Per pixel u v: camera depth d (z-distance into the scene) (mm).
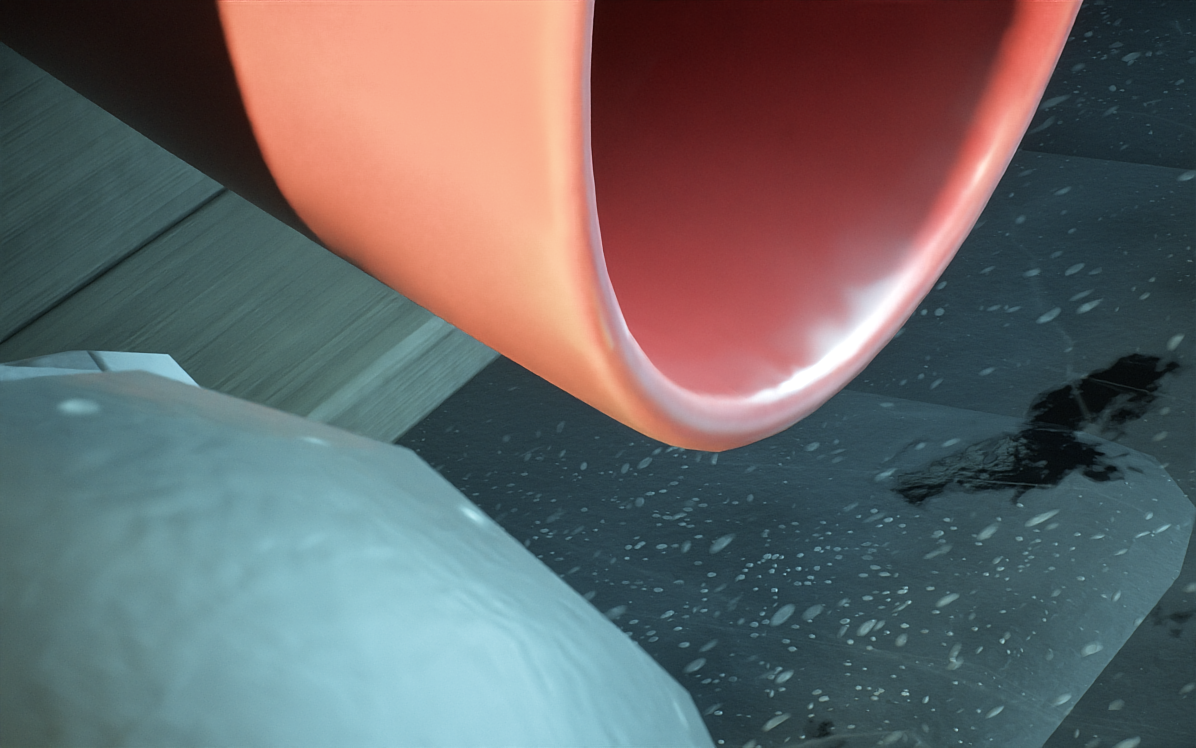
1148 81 514
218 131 249
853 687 372
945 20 299
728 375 267
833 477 416
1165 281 459
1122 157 498
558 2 213
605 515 417
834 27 301
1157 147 497
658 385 245
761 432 266
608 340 234
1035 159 503
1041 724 365
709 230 289
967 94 297
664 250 285
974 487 409
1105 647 378
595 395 243
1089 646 377
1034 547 394
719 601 394
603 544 410
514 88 218
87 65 259
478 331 249
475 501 425
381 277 255
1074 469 409
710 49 302
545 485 426
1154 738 361
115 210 342
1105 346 445
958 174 294
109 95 262
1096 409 429
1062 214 484
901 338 456
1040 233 479
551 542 413
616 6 306
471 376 350
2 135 321
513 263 231
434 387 343
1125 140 501
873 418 429
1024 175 498
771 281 284
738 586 396
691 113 299
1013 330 453
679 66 301
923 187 293
